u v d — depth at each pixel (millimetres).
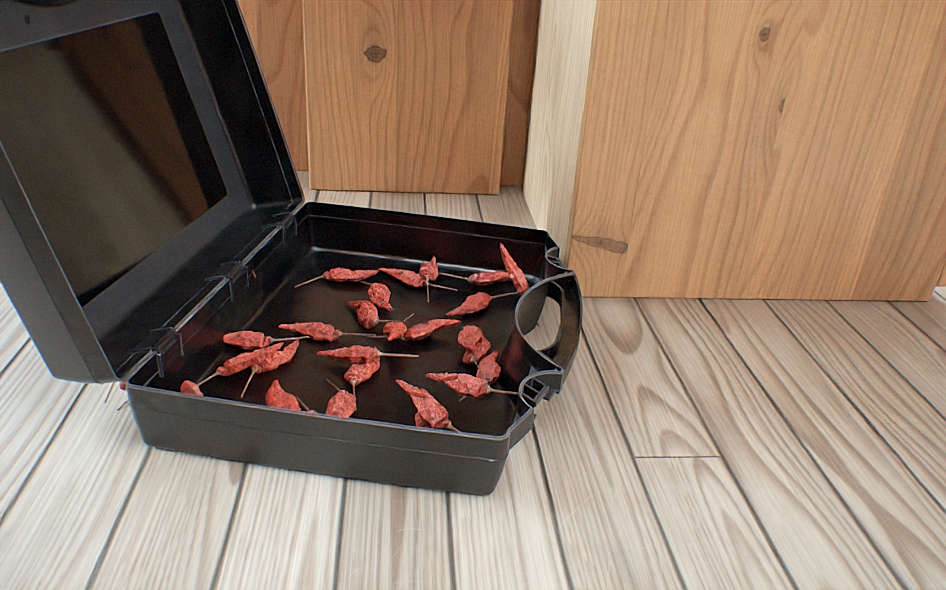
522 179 1278
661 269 950
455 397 752
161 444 655
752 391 797
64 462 641
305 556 569
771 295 980
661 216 917
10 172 556
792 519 634
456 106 1185
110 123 765
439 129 1199
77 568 546
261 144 980
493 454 604
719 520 627
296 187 1000
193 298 769
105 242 735
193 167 892
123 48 801
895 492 671
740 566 585
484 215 1178
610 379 801
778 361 852
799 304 977
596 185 892
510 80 1223
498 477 621
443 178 1236
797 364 849
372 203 1193
